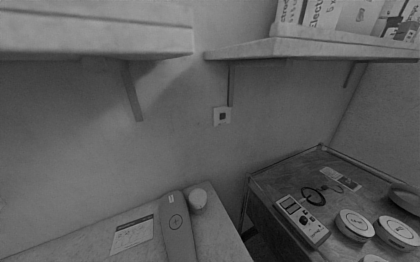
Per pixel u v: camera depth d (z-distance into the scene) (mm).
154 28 101
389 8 300
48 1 76
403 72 651
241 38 372
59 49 85
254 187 517
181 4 284
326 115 797
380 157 781
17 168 278
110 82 286
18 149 267
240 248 348
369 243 354
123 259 330
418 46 354
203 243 358
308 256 334
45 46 82
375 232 376
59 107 268
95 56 121
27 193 304
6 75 223
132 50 101
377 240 360
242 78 429
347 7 240
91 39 89
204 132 452
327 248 346
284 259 453
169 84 340
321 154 697
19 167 279
